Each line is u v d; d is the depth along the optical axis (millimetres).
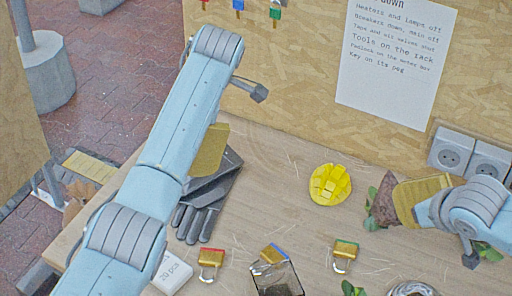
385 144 1157
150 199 699
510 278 979
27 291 1857
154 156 733
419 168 1152
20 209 2224
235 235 1061
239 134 1277
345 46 1043
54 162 2419
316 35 1060
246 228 1074
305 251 1035
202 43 824
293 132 1270
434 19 907
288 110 1232
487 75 923
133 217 661
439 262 1013
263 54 1158
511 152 984
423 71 990
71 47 3175
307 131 1246
